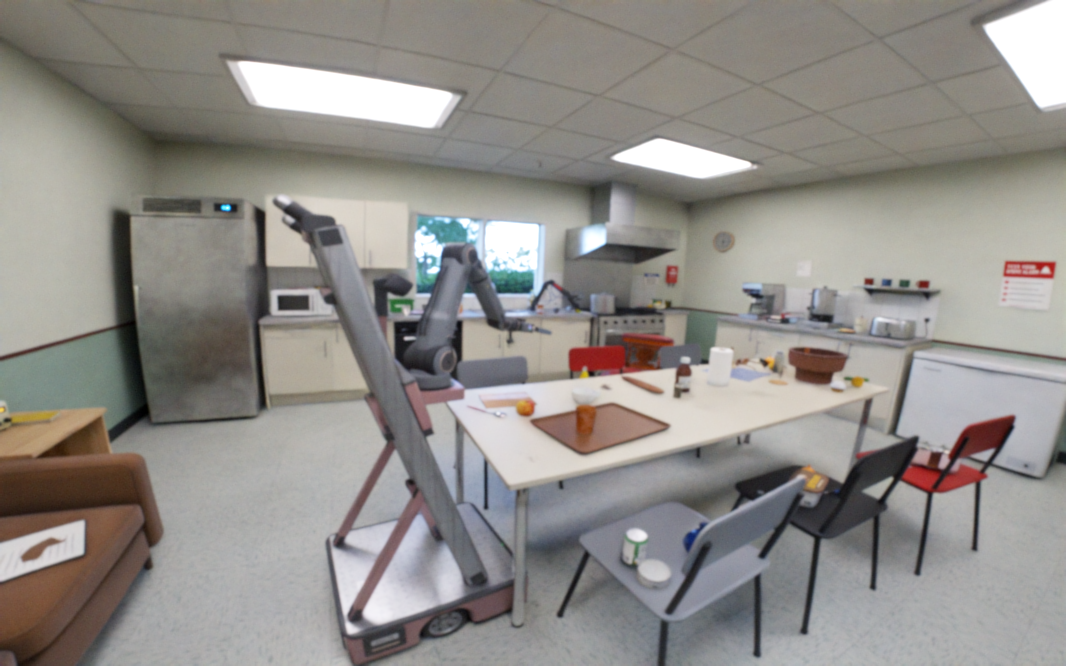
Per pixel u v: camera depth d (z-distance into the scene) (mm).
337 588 1109
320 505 1800
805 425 3028
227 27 1432
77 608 774
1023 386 2034
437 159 3637
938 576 1295
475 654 1051
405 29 1541
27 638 661
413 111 2454
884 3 1152
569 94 2191
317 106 2334
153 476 1886
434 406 3319
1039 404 1957
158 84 1886
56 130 1698
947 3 1096
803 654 1020
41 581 768
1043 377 1943
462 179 3976
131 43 1463
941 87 1658
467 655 1046
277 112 2425
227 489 1854
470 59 1811
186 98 2103
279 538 1527
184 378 2560
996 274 2512
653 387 1851
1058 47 1214
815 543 1131
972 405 2280
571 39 1614
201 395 2622
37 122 1566
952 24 1194
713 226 4979
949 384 2410
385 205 3402
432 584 1161
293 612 1150
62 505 1062
